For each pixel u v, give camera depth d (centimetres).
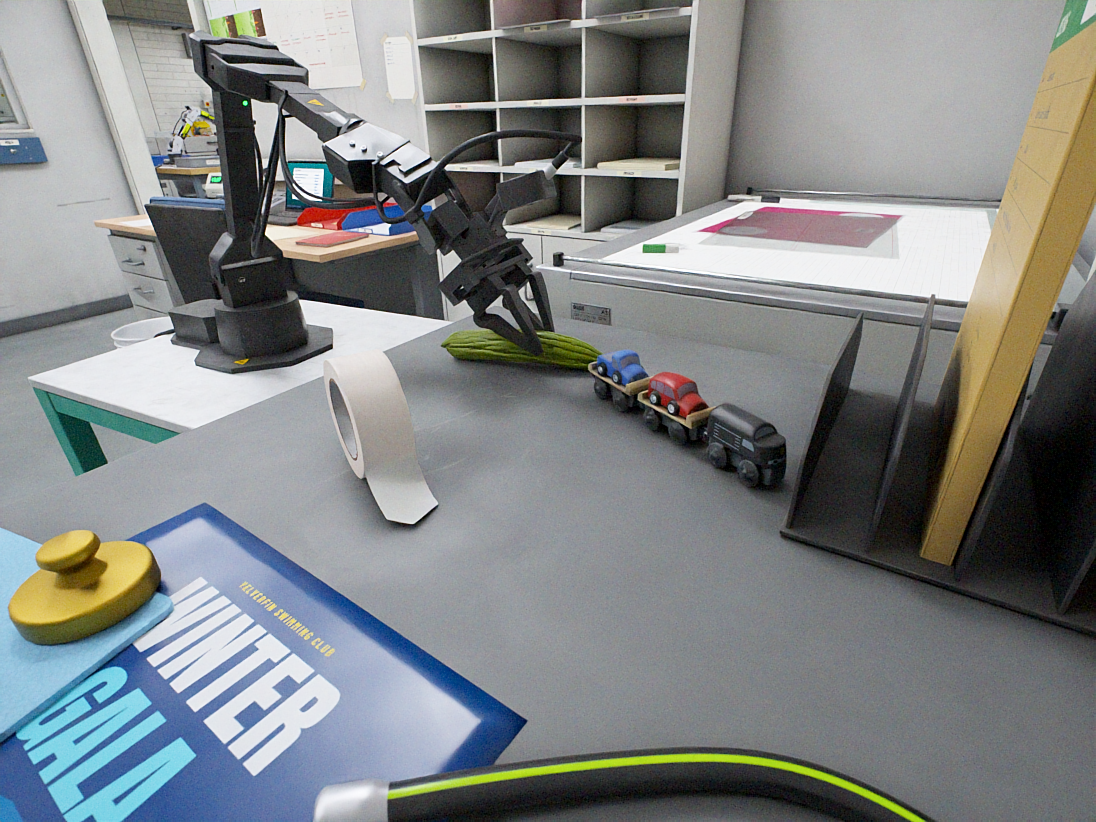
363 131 59.7
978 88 138.4
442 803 21.1
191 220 186.7
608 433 49.0
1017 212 32.7
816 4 148.6
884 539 35.2
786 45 155.6
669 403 46.2
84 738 25.2
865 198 159.9
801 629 29.9
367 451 39.2
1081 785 22.7
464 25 189.7
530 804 21.9
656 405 47.9
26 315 351.0
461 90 195.4
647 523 38.0
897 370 66.9
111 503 41.1
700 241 104.5
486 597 32.3
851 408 51.1
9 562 34.9
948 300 63.1
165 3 939.6
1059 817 21.7
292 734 25.2
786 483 41.9
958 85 140.1
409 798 21.1
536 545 36.2
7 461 213.6
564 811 22.2
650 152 184.9
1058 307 58.2
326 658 28.8
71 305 368.8
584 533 37.2
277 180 287.0
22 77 324.7
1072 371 38.3
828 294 71.8
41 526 38.8
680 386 46.0
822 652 28.6
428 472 44.0
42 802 22.8
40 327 357.4
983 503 29.9
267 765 24.0
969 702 26.0
